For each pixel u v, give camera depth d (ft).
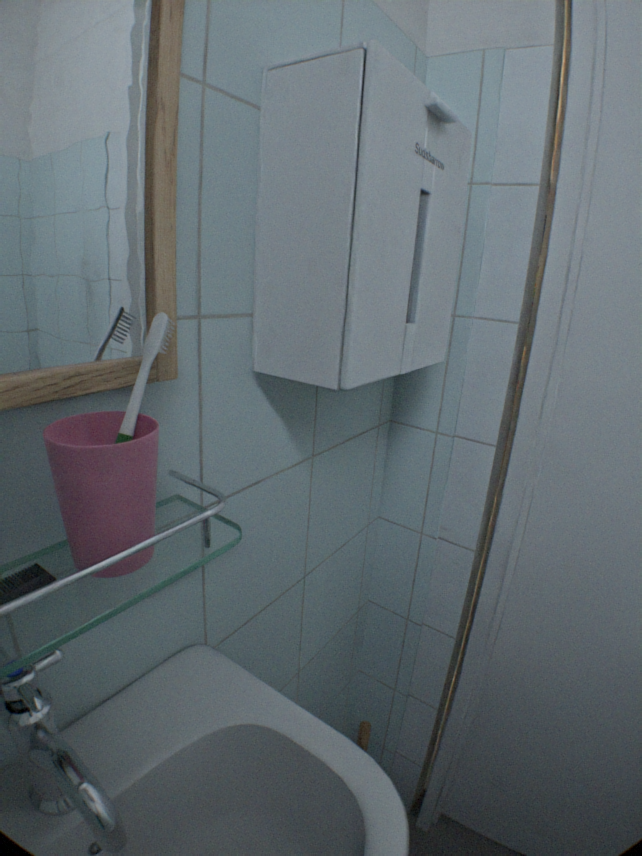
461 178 1.770
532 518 2.505
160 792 1.202
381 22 1.761
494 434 2.394
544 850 2.839
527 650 2.668
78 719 1.284
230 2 1.161
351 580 2.773
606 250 2.035
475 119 2.087
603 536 2.298
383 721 3.258
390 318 1.517
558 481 2.384
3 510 1.000
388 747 3.287
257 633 2.025
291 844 1.299
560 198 1.927
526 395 2.197
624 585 2.274
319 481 2.182
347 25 1.593
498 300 2.243
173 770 1.228
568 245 1.952
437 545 2.728
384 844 1.007
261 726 1.343
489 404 2.377
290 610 2.228
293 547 2.118
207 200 1.290
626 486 2.189
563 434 2.324
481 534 2.640
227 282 1.427
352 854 1.107
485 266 2.245
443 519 2.669
